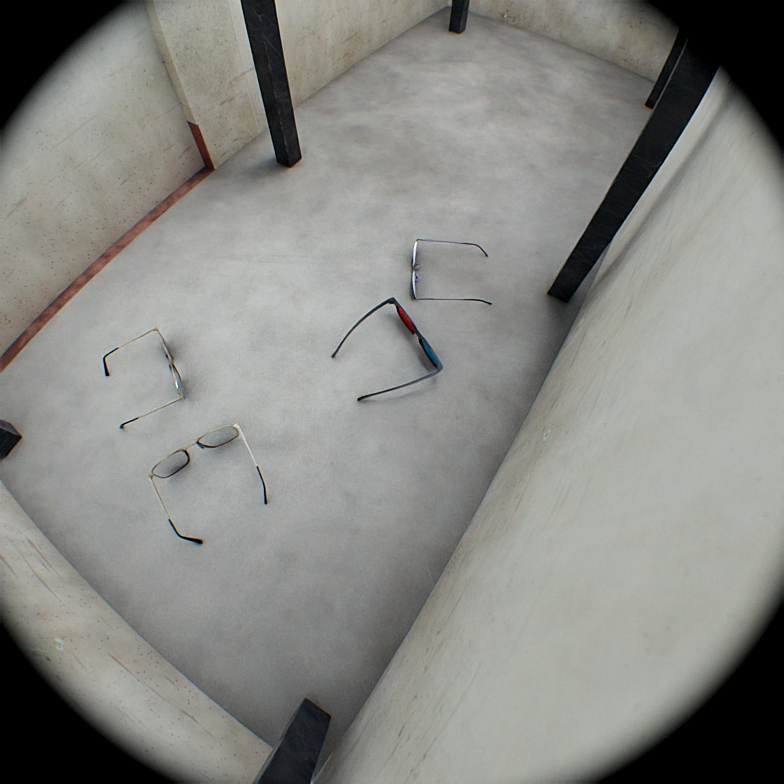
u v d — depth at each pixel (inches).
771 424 4.18
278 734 16.97
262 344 25.62
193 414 23.59
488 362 25.33
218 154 31.97
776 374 4.51
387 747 10.38
